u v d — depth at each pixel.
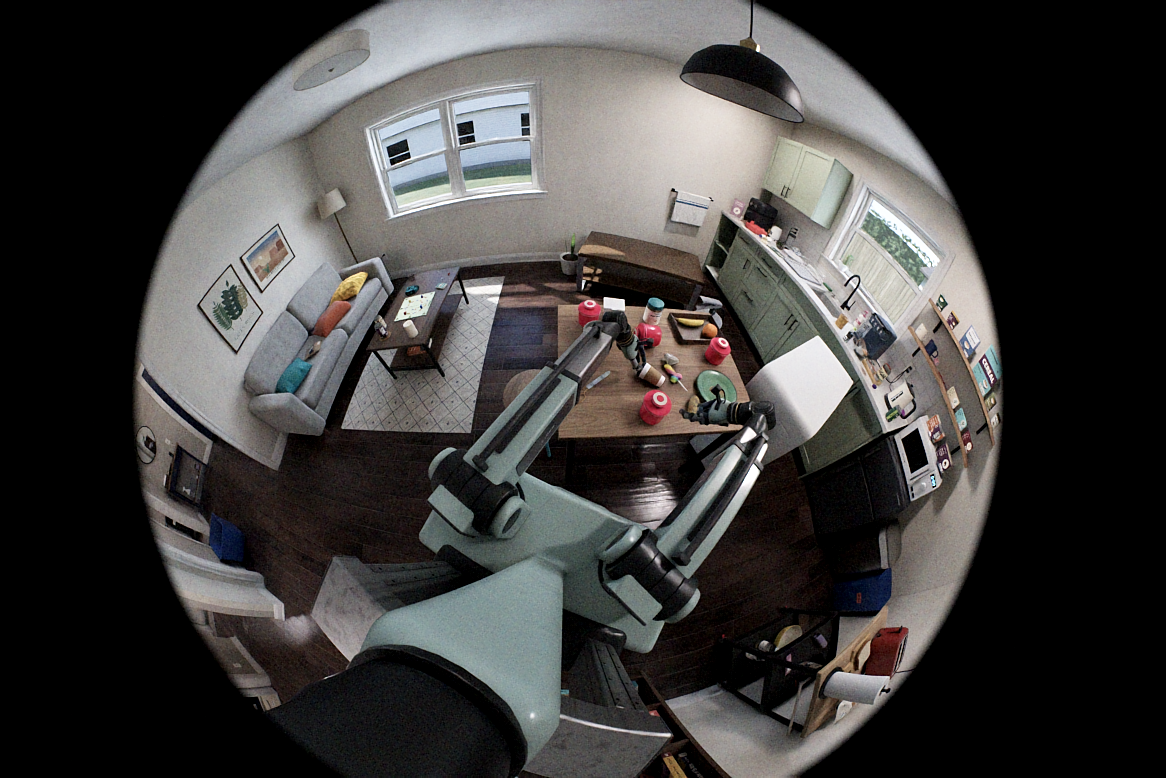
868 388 0.834
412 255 2.538
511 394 1.291
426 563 0.371
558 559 0.470
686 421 0.887
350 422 1.664
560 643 0.108
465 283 2.579
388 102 0.880
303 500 1.278
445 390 1.836
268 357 1.151
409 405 1.762
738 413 0.555
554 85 1.108
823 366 0.922
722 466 0.405
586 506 0.532
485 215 2.264
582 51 0.780
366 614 0.152
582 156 1.764
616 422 0.883
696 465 1.564
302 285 1.596
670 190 2.011
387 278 2.216
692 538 0.339
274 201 0.804
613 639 0.371
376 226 2.074
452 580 0.382
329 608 0.142
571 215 2.338
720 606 1.072
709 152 1.548
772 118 0.939
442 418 1.712
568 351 0.574
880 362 0.967
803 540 1.211
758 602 1.041
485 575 0.439
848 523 0.912
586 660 0.301
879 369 0.873
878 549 0.644
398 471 1.497
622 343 0.751
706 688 0.761
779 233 1.741
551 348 2.063
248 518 1.023
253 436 1.104
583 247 2.165
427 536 0.478
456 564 0.444
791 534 1.252
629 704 0.158
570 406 0.545
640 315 1.180
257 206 0.625
